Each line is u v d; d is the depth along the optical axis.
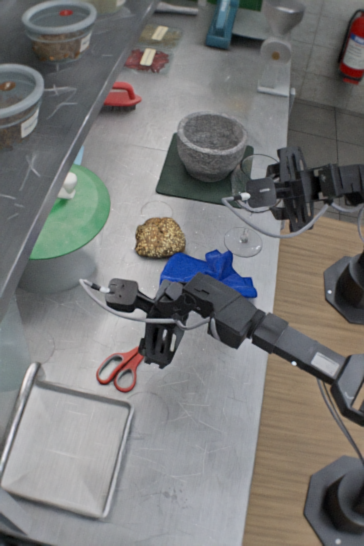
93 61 0.792
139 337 1.034
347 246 1.395
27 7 0.913
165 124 1.431
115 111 1.453
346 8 2.567
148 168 1.319
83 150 1.345
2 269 0.543
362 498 0.874
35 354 0.993
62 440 0.894
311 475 1.015
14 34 0.843
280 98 1.556
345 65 2.713
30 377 0.600
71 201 0.991
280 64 1.414
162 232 1.145
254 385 0.989
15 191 0.611
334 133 2.940
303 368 0.725
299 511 0.972
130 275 1.120
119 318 1.056
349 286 1.245
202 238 1.195
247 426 0.939
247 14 1.802
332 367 0.709
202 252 1.171
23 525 0.746
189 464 0.890
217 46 1.704
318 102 3.114
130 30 0.863
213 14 1.882
